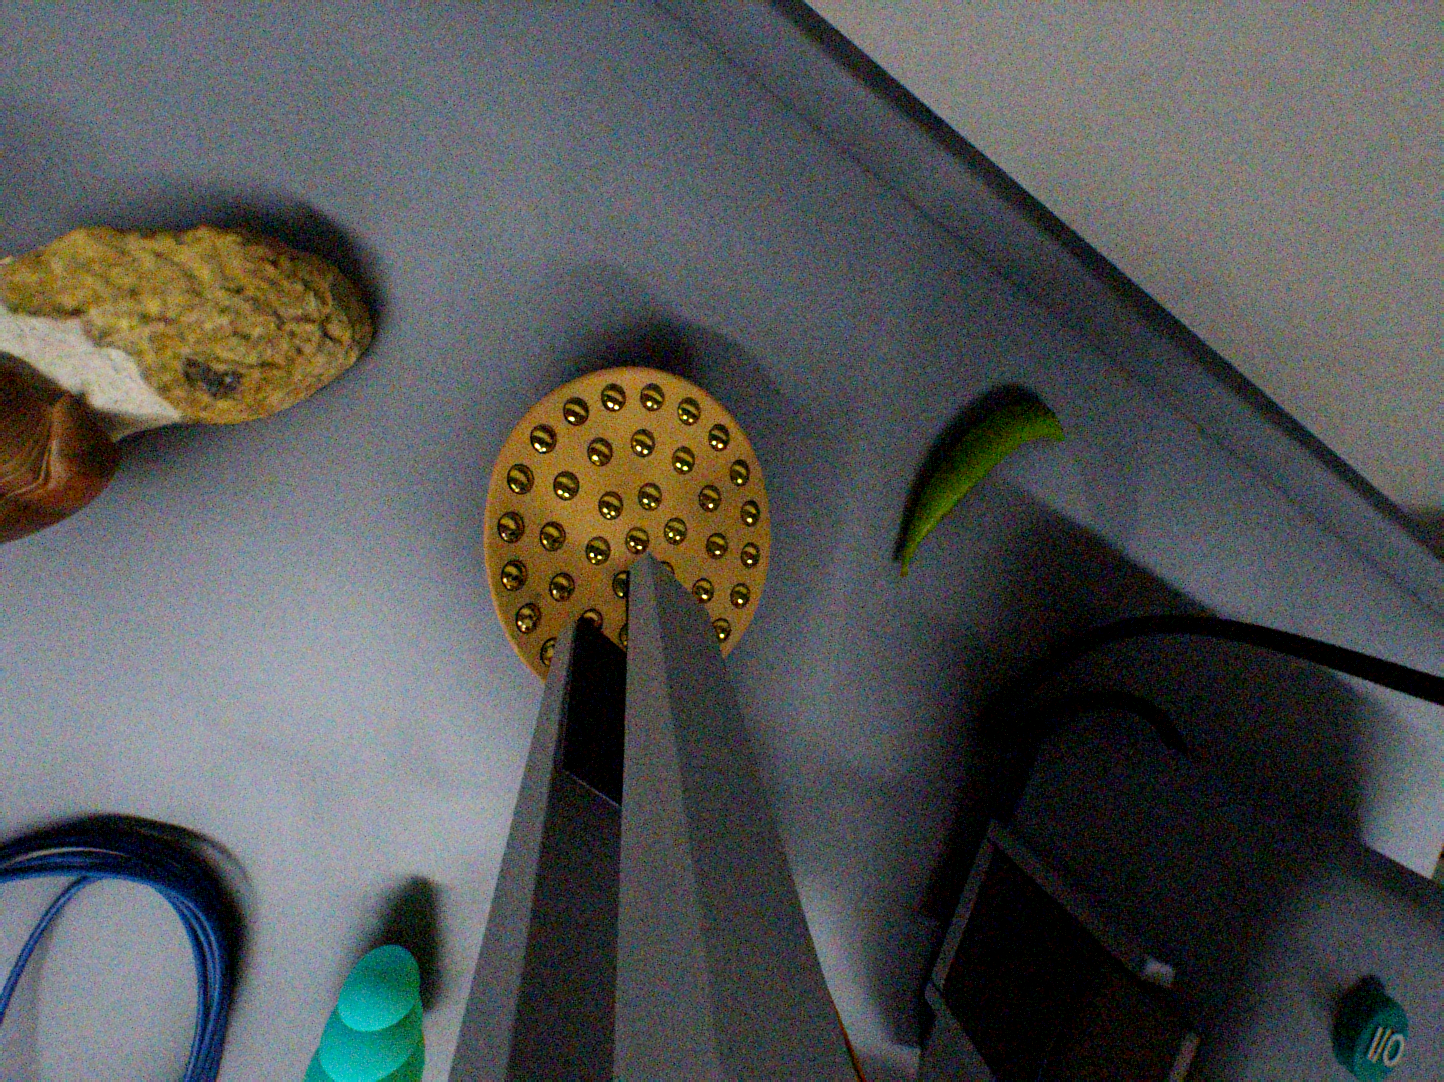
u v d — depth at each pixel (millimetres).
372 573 154
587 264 161
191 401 120
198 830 150
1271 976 130
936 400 193
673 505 137
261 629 149
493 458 159
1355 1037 121
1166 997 140
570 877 78
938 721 206
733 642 146
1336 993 124
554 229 158
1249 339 94
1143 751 173
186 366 117
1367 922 125
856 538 191
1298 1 53
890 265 184
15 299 107
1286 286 81
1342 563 253
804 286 178
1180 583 230
